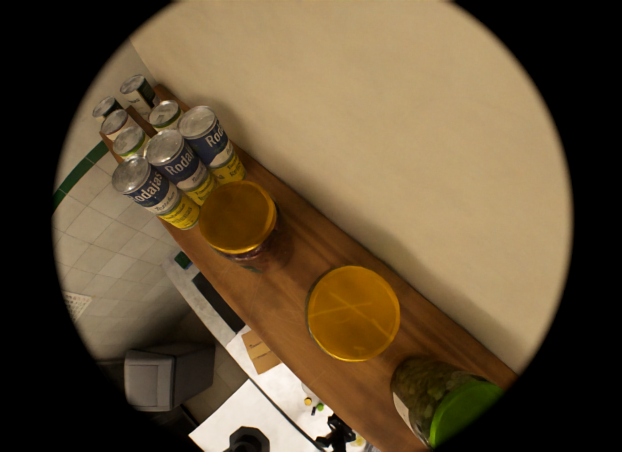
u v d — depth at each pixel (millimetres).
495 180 139
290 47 180
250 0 164
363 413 331
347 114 198
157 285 1395
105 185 764
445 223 211
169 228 469
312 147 289
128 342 1504
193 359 1528
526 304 198
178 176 361
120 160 552
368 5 112
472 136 130
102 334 1211
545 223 128
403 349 364
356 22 125
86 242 823
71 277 833
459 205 180
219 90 364
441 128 142
